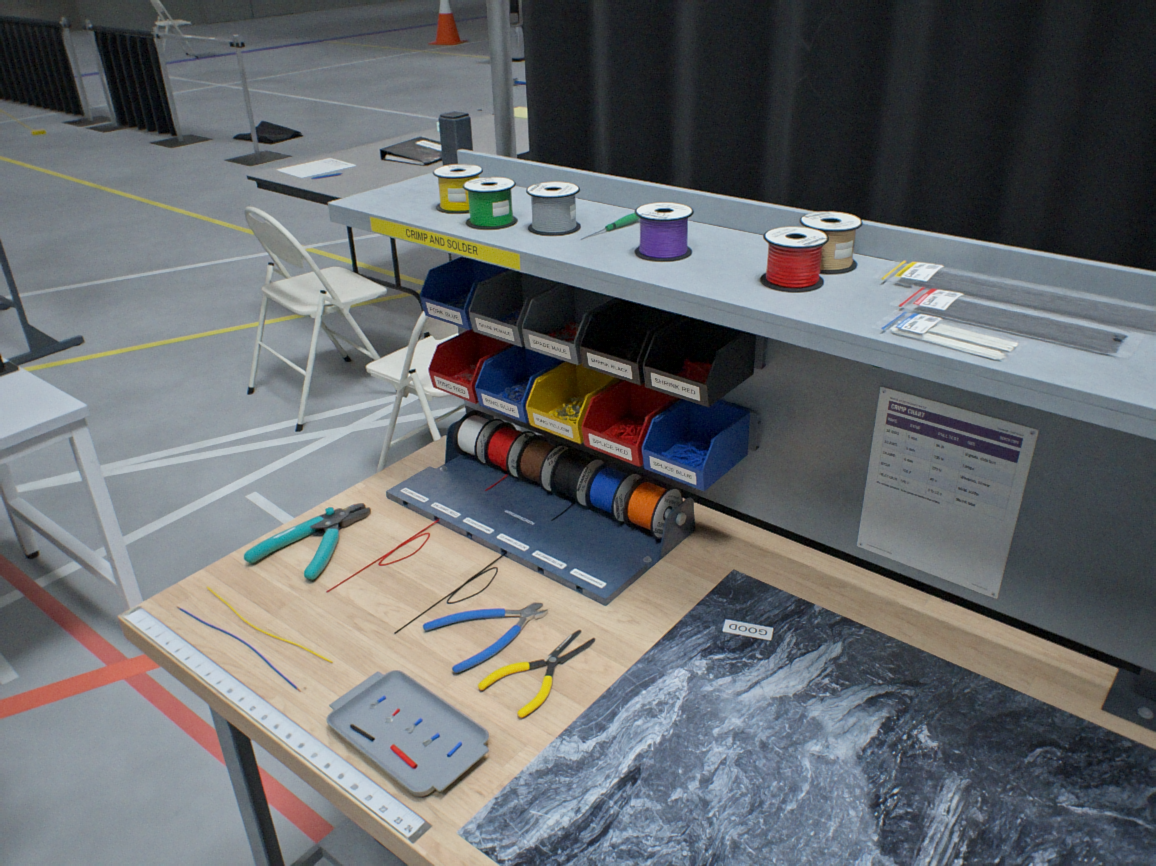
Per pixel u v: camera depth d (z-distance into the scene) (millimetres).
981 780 1100
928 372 954
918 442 1253
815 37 1286
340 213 1461
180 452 3530
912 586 1610
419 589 1430
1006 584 1258
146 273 5275
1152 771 1105
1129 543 1133
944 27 1177
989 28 1179
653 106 1541
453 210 1404
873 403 1275
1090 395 864
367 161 4322
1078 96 1116
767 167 1470
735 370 1315
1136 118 1122
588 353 1378
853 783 1100
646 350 1331
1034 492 1182
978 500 1232
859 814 1063
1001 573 1253
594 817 1068
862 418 1295
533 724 1191
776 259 1094
